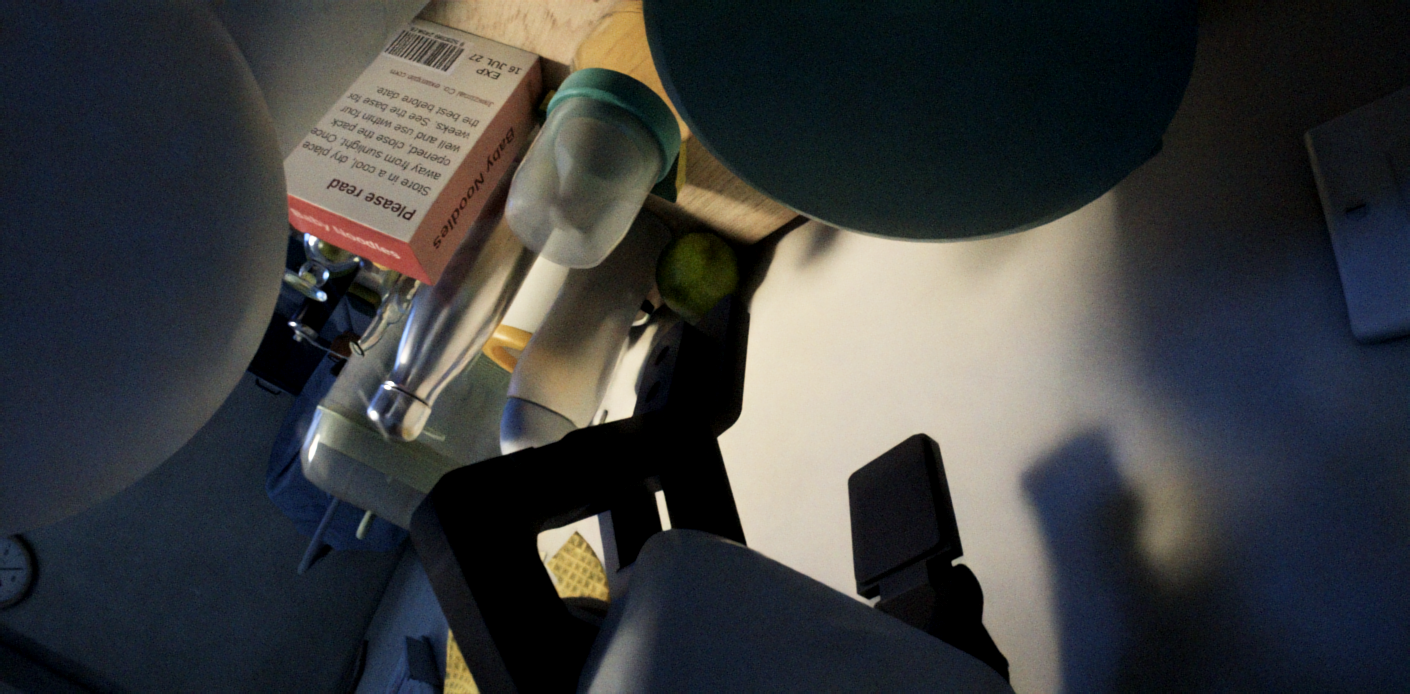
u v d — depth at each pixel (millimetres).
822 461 300
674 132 247
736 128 170
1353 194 129
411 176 346
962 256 286
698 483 105
